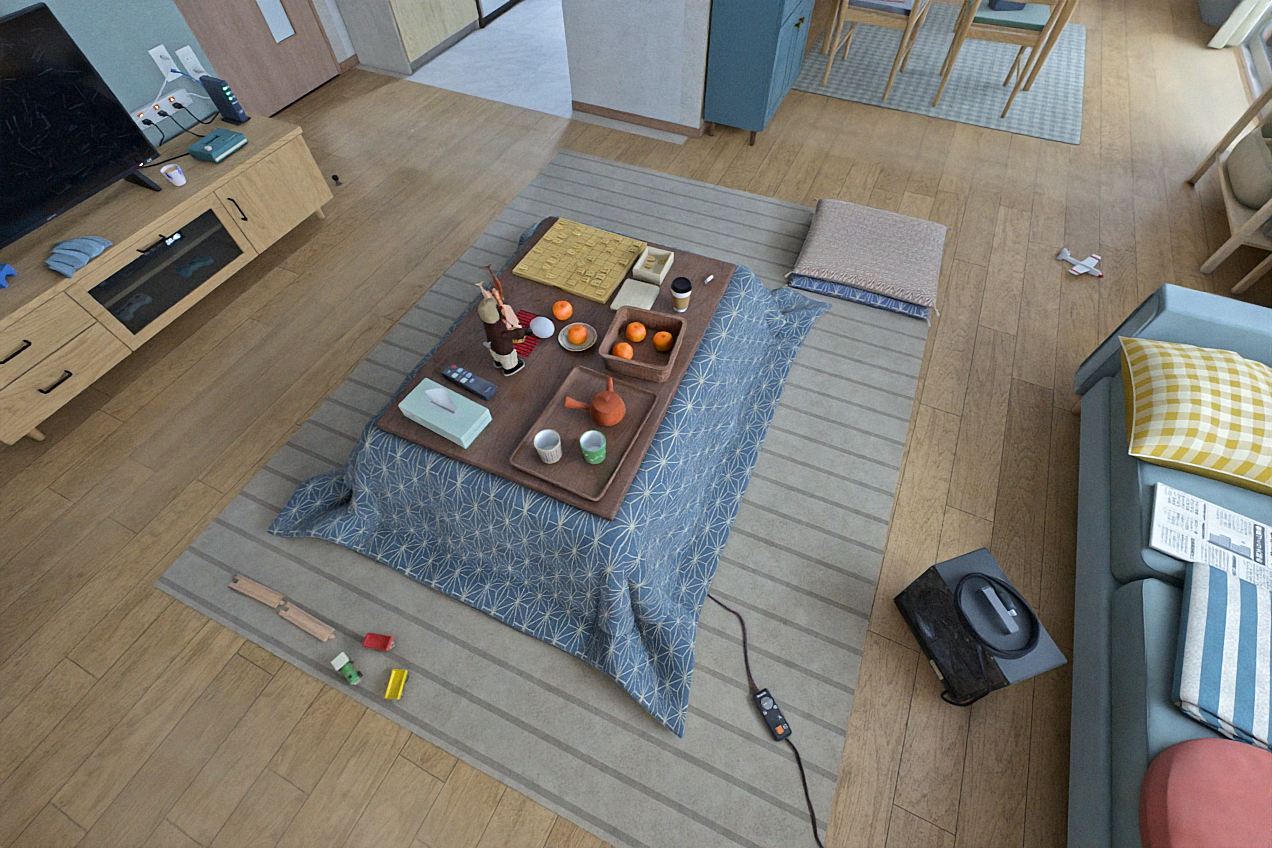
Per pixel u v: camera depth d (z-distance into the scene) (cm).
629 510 145.2
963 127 319.0
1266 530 136.3
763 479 191.5
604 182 293.3
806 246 240.7
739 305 189.3
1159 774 105.0
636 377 166.0
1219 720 111.3
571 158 306.8
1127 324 177.4
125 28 219.6
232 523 185.4
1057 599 167.1
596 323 179.2
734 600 168.2
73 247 197.7
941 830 136.1
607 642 152.3
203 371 223.9
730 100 294.7
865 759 144.7
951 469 192.9
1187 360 151.7
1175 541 135.1
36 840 137.9
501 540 157.3
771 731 146.8
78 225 207.8
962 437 200.2
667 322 171.8
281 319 239.9
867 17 313.9
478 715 151.7
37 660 162.0
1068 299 238.9
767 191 287.0
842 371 218.0
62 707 154.8
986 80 349.3
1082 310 235.1
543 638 159.8
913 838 135.3
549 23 410.1
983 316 234.1
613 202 283.2
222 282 239.7
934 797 139.8
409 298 246.0
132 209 213.0
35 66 182.7
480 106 342.0
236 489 193.0
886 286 226.9
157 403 215.0
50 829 139.1
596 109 330.4
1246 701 111.8
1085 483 170.4
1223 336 159.5
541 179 295.9
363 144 319.3
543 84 356.7
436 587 168.4
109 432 207.6
